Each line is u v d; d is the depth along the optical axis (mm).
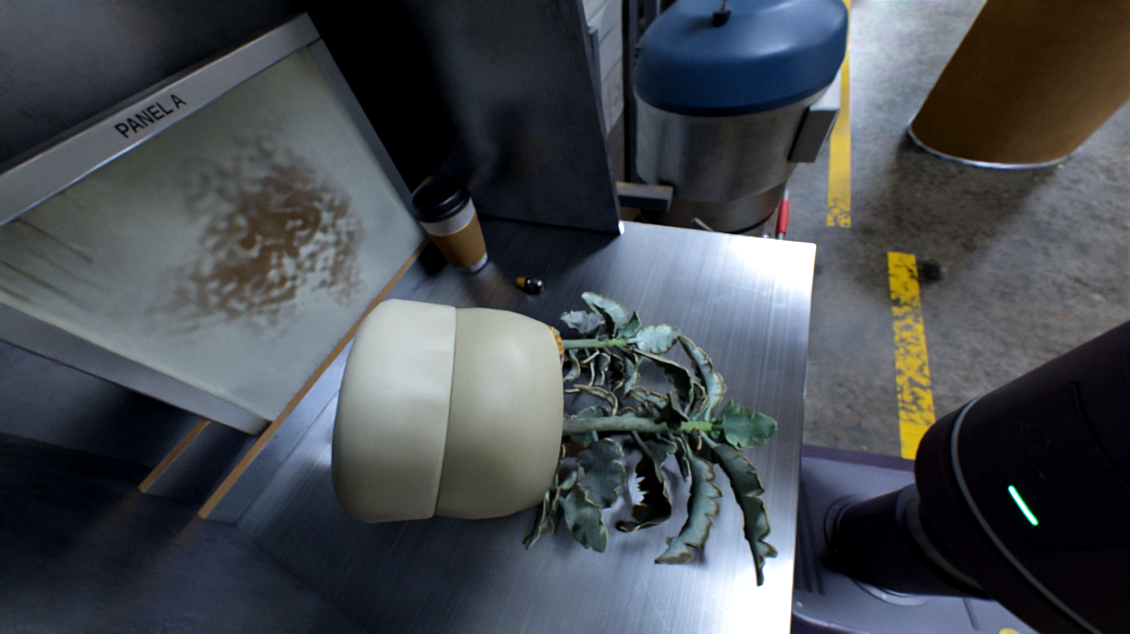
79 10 259
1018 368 1063
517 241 472
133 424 337
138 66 290
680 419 227
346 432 171
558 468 242
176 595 193
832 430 1066
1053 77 1258
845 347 1201
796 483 256
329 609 260
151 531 242
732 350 324
